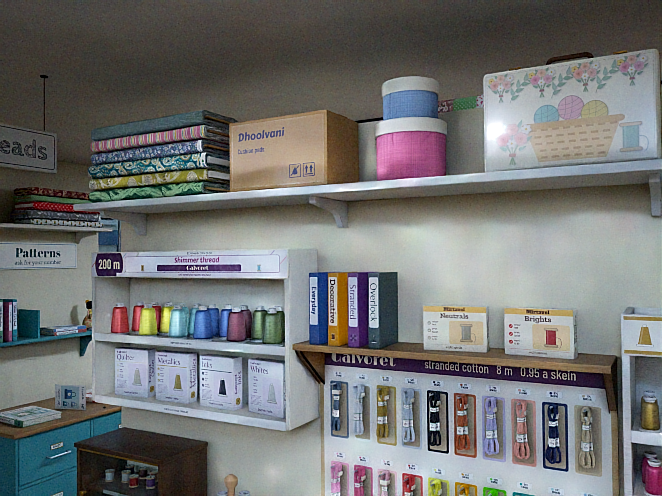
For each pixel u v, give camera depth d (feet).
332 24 5.774
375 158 6.190
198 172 6.278
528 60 6.888
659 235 4.953
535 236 5.423
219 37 6.084
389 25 5.813
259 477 6.832
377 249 6.166
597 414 5.095
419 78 5.229
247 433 6.919
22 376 12.696
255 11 5.455
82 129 10.276
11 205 12.552
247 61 6.830
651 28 5.953
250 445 6.897
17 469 10.525
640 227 5.021
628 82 4.431
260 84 7.732
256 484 6.850
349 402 6.219
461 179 4.880
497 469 5.489
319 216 6.499
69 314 13.708
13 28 5.798
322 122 5.543
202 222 7.278
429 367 5.811
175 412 6.691
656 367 4.929
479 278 5.660
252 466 6.880
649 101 4.364
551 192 5.362
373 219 6.192
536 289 5.413
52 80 7.477
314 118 5.585
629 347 4.413
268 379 6.344
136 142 6.690
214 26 5.796
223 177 6.430
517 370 5.415
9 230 12.505
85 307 14.084
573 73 4.614
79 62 6.809
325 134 5.529
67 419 11.434
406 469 5.911
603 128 4.508
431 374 5.800
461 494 5.562
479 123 5.679
